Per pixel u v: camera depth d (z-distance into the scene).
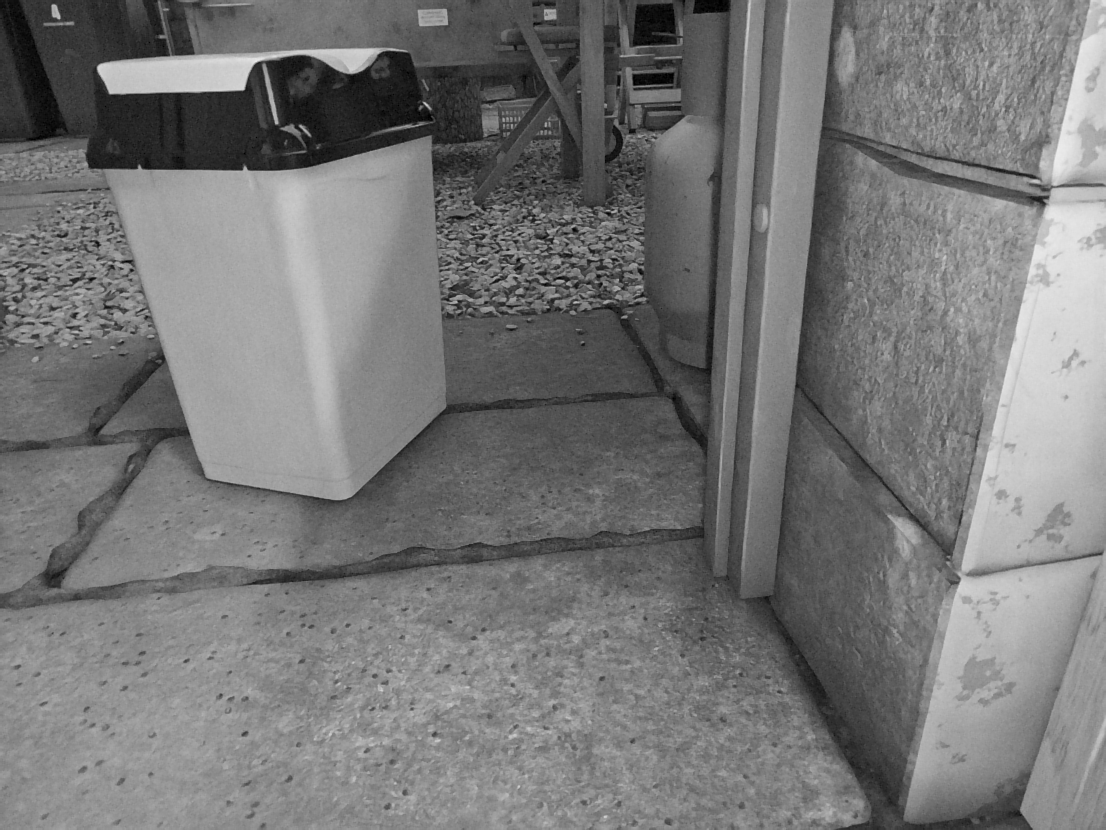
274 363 0.839
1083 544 0.438
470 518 0.872
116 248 2.161
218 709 0.631
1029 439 0.402
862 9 0.490
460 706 0.625
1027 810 0.511
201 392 0.896
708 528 0.757
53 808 0.554
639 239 2.043
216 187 0.758
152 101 0.745
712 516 0.739
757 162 0.586
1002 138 0.382
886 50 0.466
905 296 0.484
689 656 0.665
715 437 0.707
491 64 2.876
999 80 0.382
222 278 0.809
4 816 0.549
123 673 0.671
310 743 0.597
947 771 0.508
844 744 0.590
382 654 0.682
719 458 0.701
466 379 1.228
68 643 0.709
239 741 0.601
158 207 0.794
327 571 0.792
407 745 0.592
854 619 0.571
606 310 1.527
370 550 0.827
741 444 0.680
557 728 0.601
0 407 1.201
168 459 1.024
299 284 0.784
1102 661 0.435
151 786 0.567
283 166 0.719
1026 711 0.491
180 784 0.568
